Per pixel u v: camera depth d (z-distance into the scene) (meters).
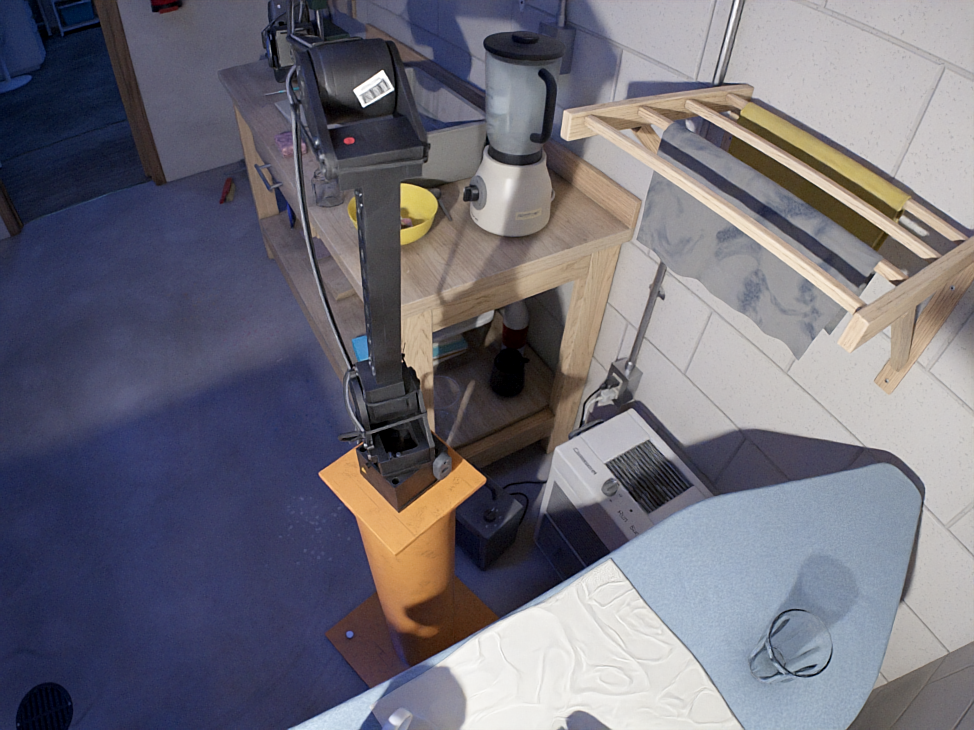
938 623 0.860
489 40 0.968
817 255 0.603
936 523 0.825
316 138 0.428
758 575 0.696
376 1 1.961
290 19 0.654
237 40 2.673
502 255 1.161
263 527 1.642
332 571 1.564
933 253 0.566
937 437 0.787
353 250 1.153
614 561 0.708
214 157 3.040
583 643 0.635
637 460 1.284
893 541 0.726
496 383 1.707
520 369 1.671
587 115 0.730
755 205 0.652
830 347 0.927
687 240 0.765
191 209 2.783
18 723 1.168
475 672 0.608
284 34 0.702
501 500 1.497
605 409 1.652
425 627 1.133
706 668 0.615
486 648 0.628
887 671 0.995
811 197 0.773
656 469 1.269
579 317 1.426
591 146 1.288
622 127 0.778
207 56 2.645
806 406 1.017
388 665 1.386
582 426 1.396
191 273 2.428
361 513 0.788
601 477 1.247
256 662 1.373
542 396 1.753
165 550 1.563
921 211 0.639
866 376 0.879
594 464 1.270
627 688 0.599
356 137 0.431
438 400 1.725
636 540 0.730
